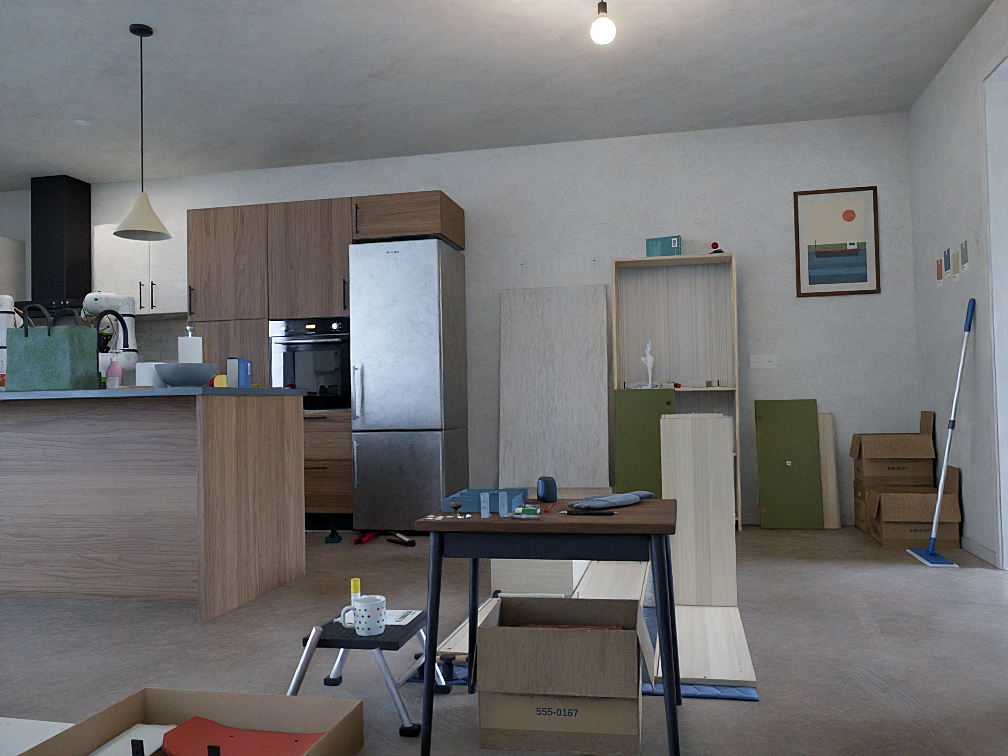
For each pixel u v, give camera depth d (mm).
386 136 5400
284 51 4076
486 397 5670
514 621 2238
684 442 3170
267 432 3666
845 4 3711
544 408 5460
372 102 4788
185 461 3478
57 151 5565
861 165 5190
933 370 4756
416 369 5091
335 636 2104
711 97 4824
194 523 3461
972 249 4065
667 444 3184
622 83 4582
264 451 3635
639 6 3688
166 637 2951
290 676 2495
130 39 3907
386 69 4321
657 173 5460
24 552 3635
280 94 4635
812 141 5257
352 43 4002
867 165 5183
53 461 3615
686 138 5425
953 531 4302
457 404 5428
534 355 5535
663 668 1799
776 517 5078
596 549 1855
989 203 3830
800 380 5236
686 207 5414
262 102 4751
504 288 5662
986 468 3958
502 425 5502
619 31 3934
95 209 6368
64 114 4875
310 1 3578
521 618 2235
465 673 2470
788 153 5286
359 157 5845
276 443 3744
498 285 5671
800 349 5241
